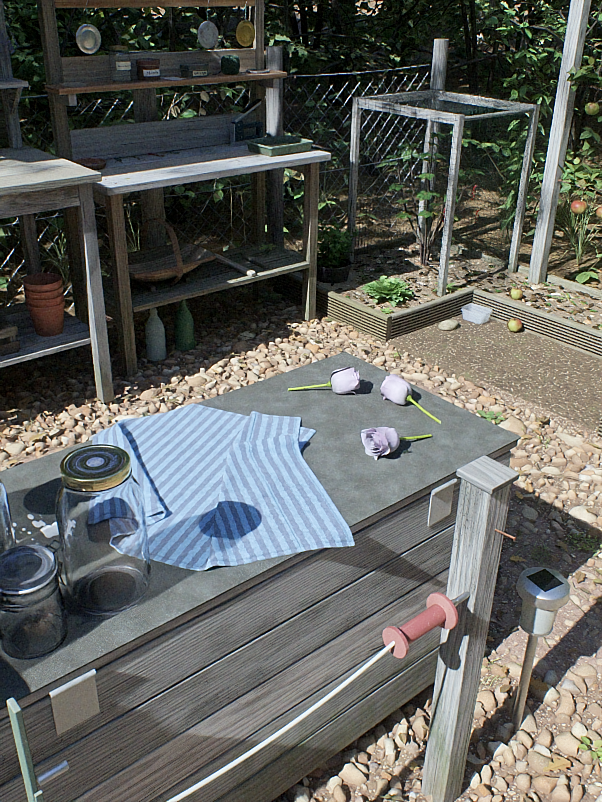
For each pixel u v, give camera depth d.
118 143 3.057
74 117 4.455
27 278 2.738
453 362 3.210
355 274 3.909
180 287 3.132
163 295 3.052
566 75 3.391
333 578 1.301
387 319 3.342
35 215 4.246
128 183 2.725
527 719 1.678
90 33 2.800
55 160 2.652
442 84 4.166
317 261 3.778
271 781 1.409
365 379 1.731
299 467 1.414
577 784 1.555
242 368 3.172
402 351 3.316
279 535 1.242
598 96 8.175
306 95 5.438
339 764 1.589
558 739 1.641
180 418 1.562
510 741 1.630
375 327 3.409
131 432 1.511
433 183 4.407
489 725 1.677
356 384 1.632
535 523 2.286
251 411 1.596
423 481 1.385
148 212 3.367
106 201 2.755
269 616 1.227
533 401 2.926
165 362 3.175
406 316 3.414
